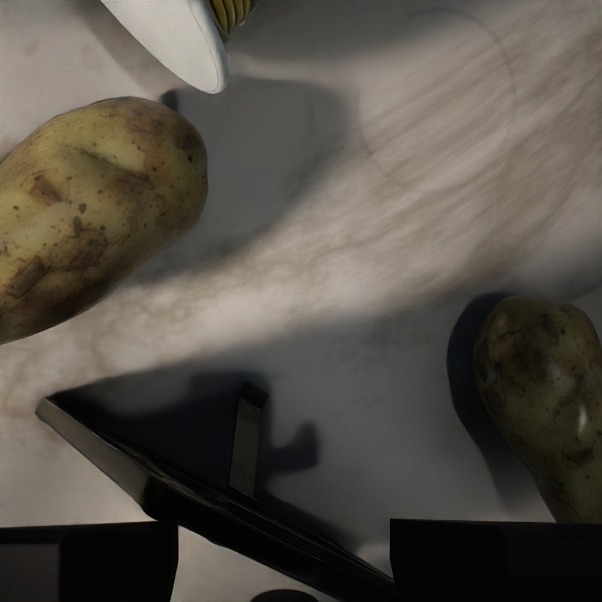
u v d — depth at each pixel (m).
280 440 0.319
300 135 0.300
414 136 0.316
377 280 0.321
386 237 0.319
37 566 0.132
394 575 0.202
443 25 0.312
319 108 0.301
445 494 0.350
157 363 0.297
